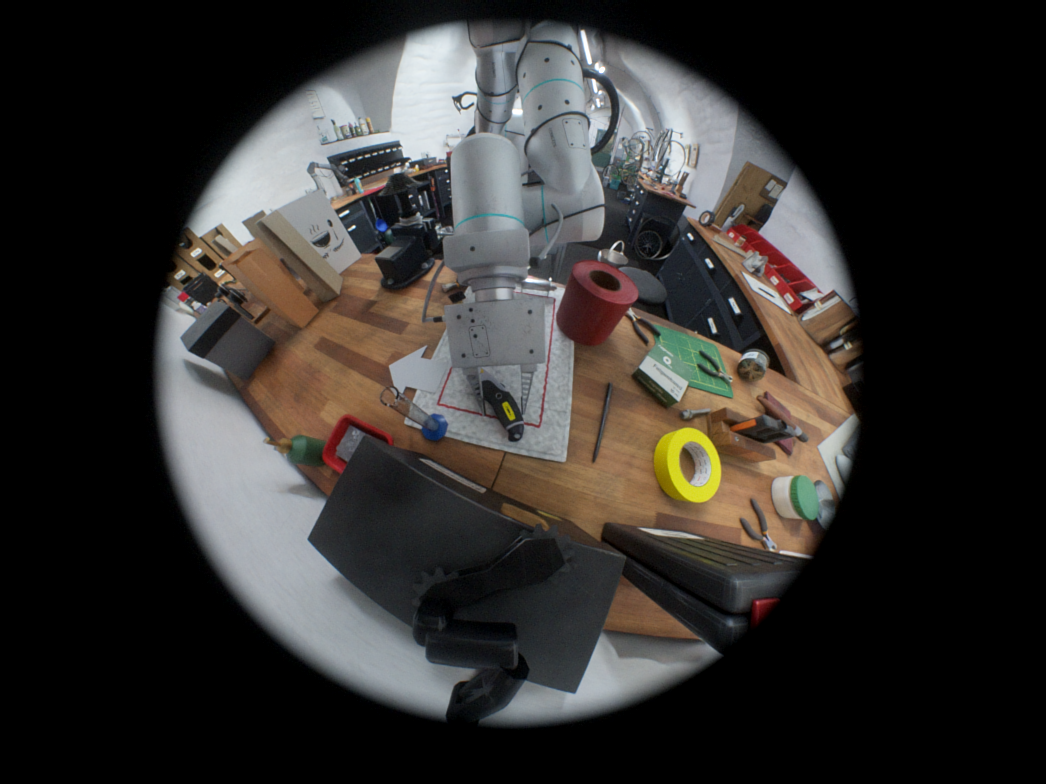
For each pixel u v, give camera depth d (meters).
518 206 0.197
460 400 0.339
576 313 0.349
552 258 0.759
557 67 0.125
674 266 1.423
